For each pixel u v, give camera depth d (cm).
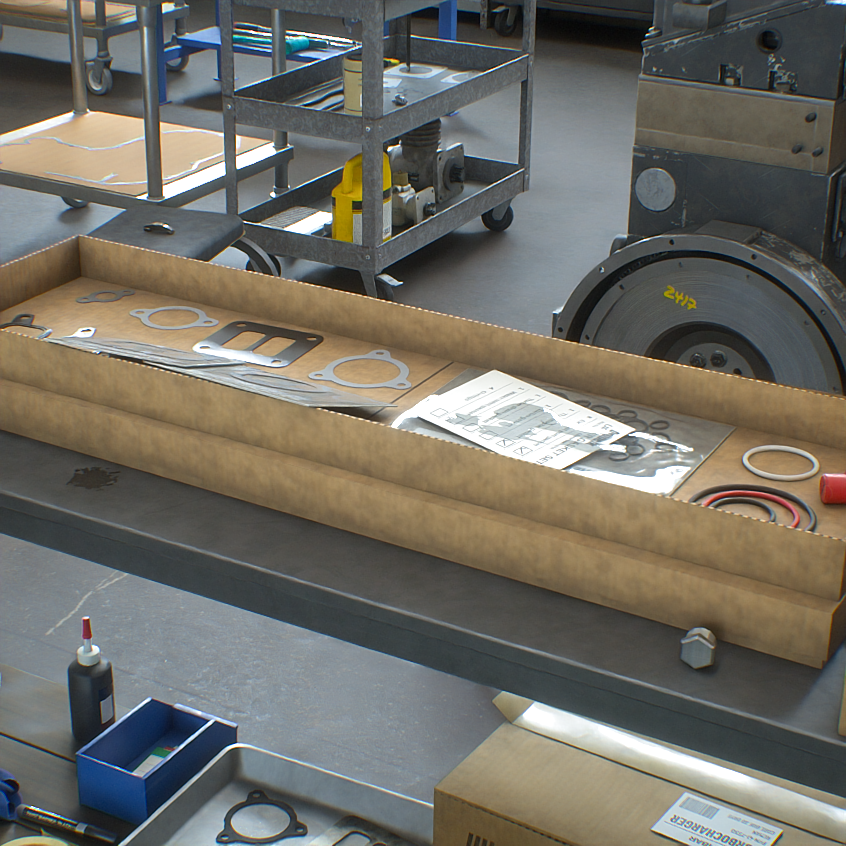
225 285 203.8
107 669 229.8
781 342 288.8
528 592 158.2
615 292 299.3
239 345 194.9
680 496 162.5
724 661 148.1
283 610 163.6
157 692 311.0
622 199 581.7
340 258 477.0
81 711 230.4
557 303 491.8
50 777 225.8
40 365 183.1
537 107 691.1
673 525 151.4
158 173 471.7
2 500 175.6
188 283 206.5
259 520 170.2
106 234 412.5
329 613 160.9
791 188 289.6
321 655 322.9
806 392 171.9
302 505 169.6
